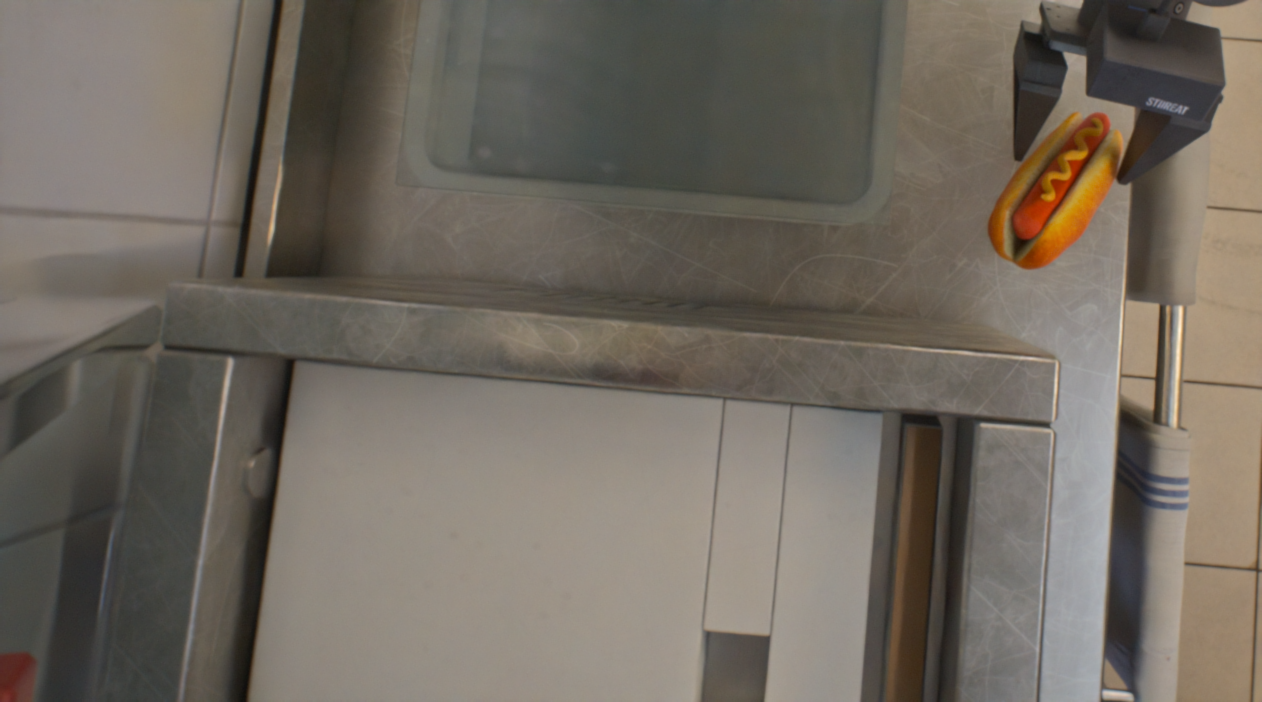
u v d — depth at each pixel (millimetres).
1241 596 1696
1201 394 1730
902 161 874
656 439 609
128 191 692
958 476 618
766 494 605
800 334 567
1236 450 1720
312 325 568
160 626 552
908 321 796
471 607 600
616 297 791
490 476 608
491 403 612
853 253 866
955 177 872
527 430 610
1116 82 546
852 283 864
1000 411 558
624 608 599
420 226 874
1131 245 1009
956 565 590
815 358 562
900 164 874
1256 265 1751
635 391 612
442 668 597
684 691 594
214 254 790
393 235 873
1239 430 1723
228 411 567
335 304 569
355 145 882
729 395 564
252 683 598
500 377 616
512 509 606
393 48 890
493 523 605
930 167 873
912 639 594
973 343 608
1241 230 1758
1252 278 1749
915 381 560
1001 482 554
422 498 607
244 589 597
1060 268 863
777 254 867
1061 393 852
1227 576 1699
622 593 600
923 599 596
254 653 600
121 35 674
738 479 606
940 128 876
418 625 600
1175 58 542
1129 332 1742
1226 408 1727
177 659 550
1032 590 548
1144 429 932
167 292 572
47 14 613
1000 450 556
